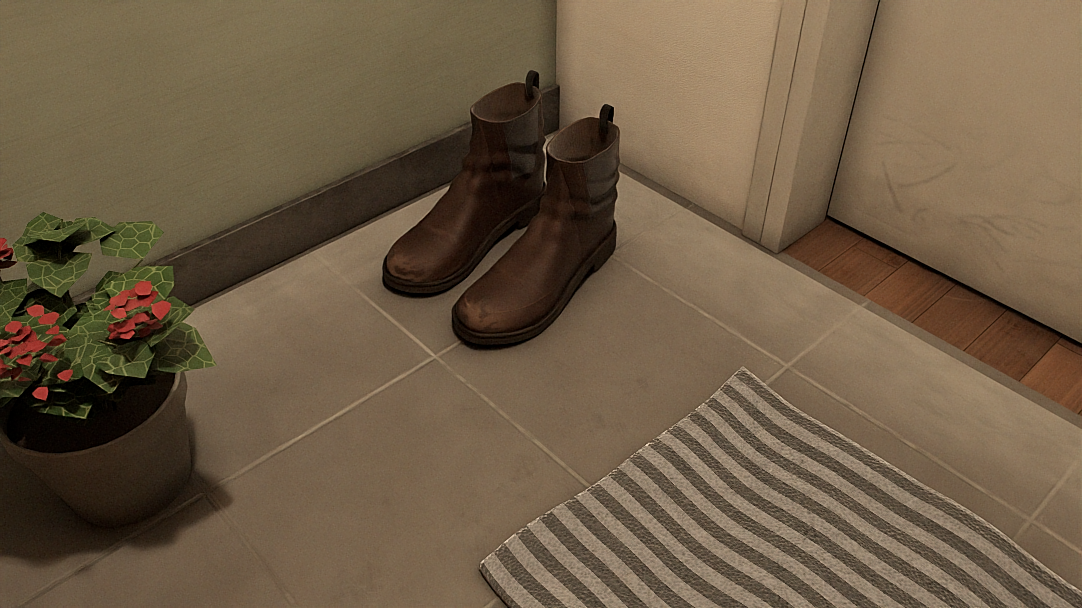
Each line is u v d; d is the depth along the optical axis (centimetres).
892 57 112.8
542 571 87.5
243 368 109.3
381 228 130.5
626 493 94.1
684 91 126.5
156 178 106.8
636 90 133.6
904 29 110.0
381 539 91.1
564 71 143.8
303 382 107.5
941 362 110.0
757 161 120.8
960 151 111.7
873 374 108.5
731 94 120.5
